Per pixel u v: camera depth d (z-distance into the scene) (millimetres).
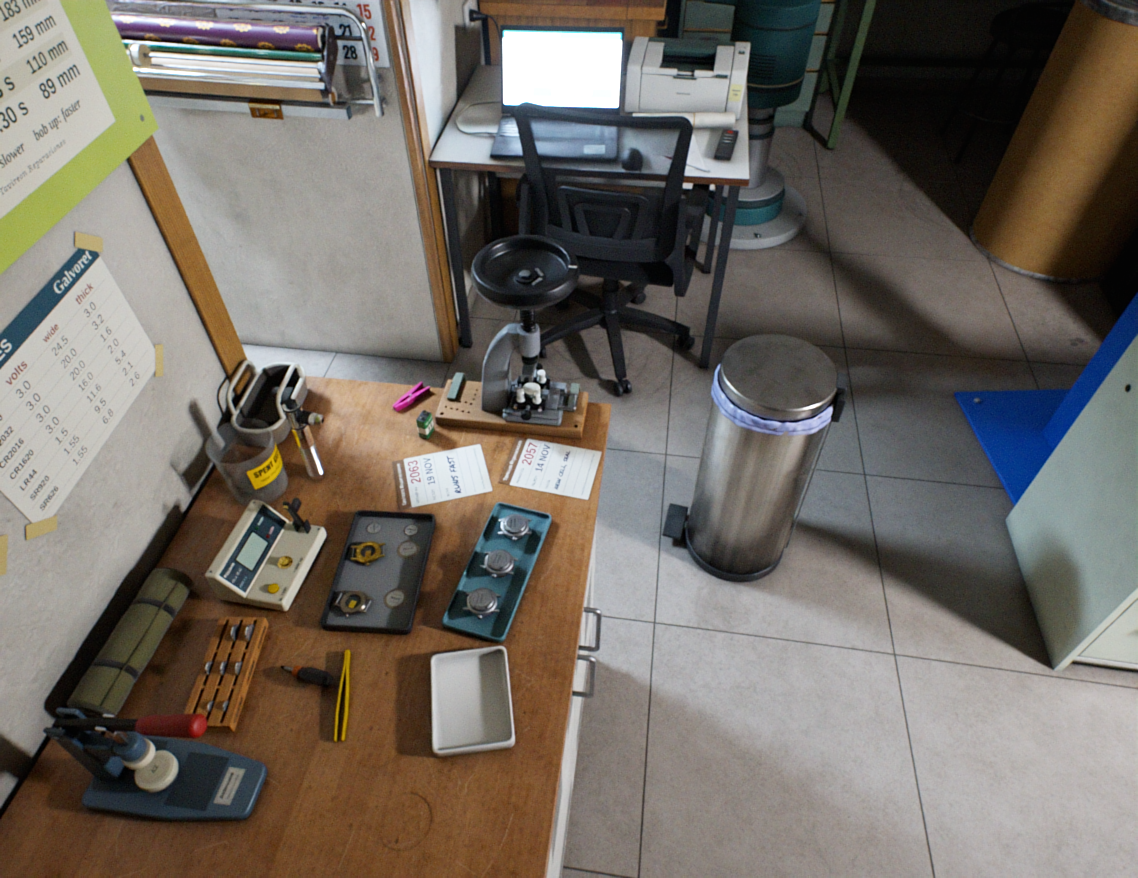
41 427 928
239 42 1941
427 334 2677
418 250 2424
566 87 2334
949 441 2468
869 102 4086
